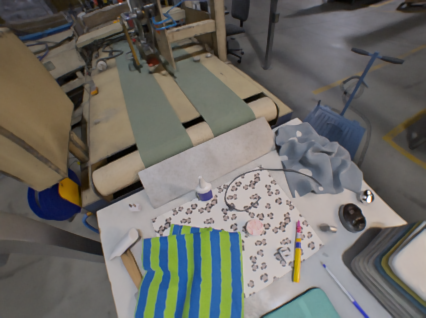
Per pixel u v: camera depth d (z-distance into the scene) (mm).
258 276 357
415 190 1190
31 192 1069
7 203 1529
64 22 2497
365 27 3402
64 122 482
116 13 2005
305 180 466
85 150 558
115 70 878
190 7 836
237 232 403
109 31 1341
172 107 617
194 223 445
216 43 794
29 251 349
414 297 232
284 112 629
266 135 556
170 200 488
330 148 487
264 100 590
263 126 560
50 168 354
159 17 529
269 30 1999
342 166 466
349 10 4327
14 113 289
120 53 1003
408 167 1313
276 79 2248
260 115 577
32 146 307
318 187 466
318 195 452
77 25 1557
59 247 397
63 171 388
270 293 335
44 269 1129
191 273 362
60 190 451
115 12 1990
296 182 481
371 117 1711
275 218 430
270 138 557
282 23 3711
